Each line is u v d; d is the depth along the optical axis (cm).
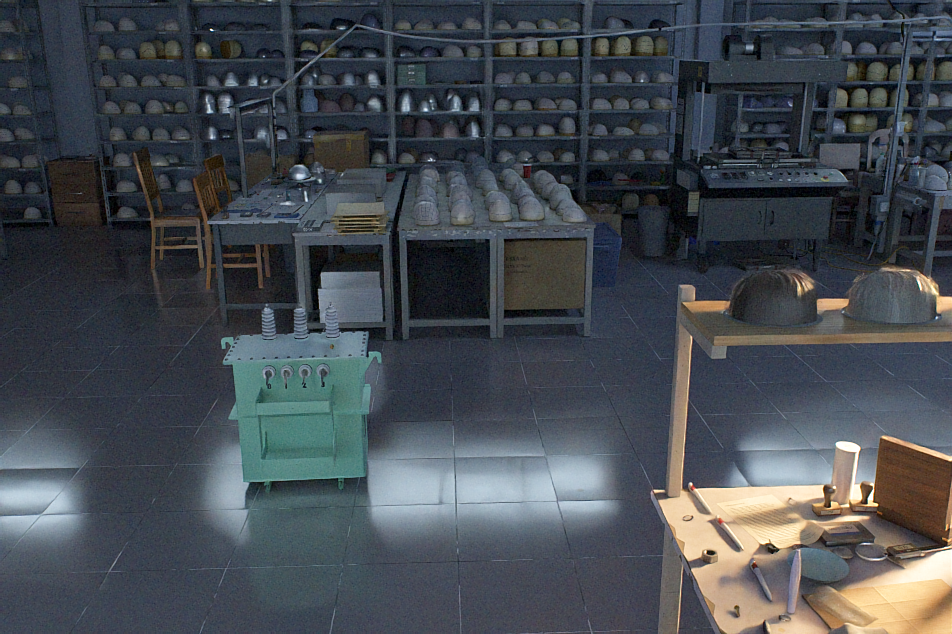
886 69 939.5
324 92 957.1
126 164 920.5
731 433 425.2
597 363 520.4
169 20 883.0
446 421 440.8
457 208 546.9
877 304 174.7
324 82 911.0
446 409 455.5
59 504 362.6
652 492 206.8
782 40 961.3
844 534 185.3
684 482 377.7
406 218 570.1
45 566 319.1
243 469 370.6
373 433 427.7
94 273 737.5
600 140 985.3
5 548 330.8
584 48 955.0
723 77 677.4
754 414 447.0
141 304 646.8
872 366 512.8
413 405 460.9
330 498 366.1
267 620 288.1
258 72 948.0
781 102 932.6
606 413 449.3
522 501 362.7
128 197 981.8
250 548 329.8
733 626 158.6
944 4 957.3
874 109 933.1
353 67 950.6
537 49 906.2
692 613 290.4
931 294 175.1
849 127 954.2
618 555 323.8
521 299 580.8
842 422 436.8
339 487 374.5
